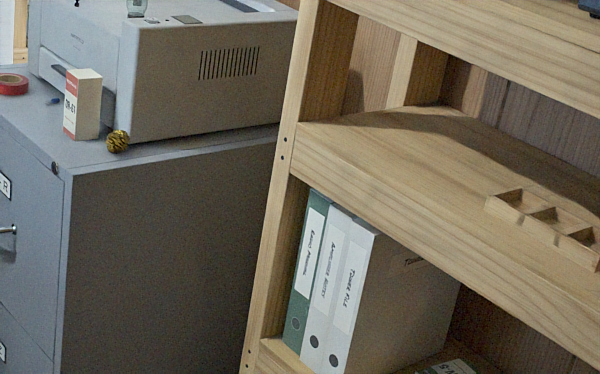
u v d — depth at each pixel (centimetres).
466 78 152.2
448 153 134.7
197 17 148.5
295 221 145.3
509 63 106.0
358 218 134.9
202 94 151.7
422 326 150.1
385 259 134.6
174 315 161.9
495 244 111.9
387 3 118.6
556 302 106.6
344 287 136.8
